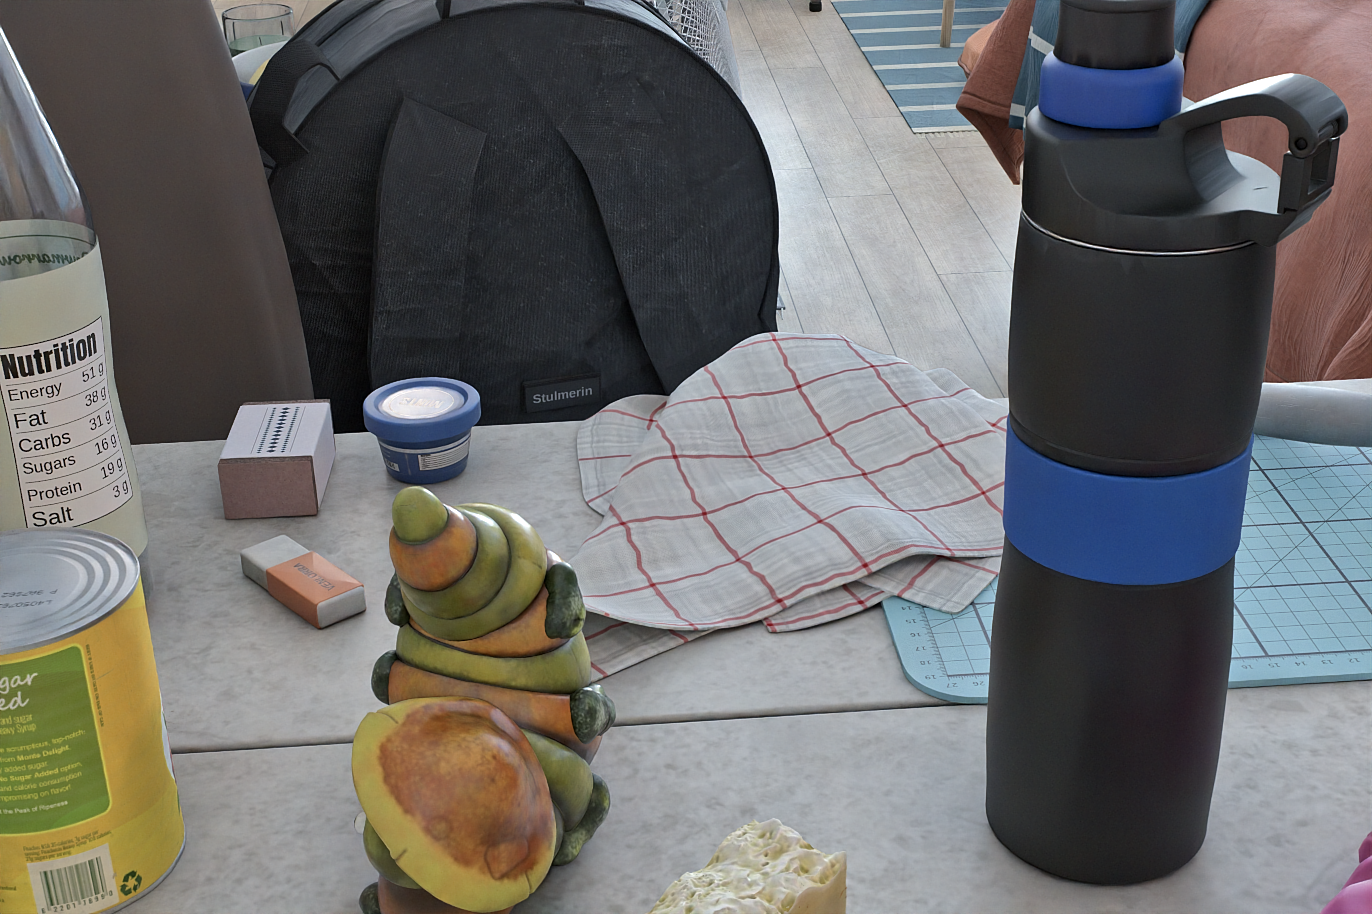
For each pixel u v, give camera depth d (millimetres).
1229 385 527
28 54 951
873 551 767
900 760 664
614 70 1123
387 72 1084
